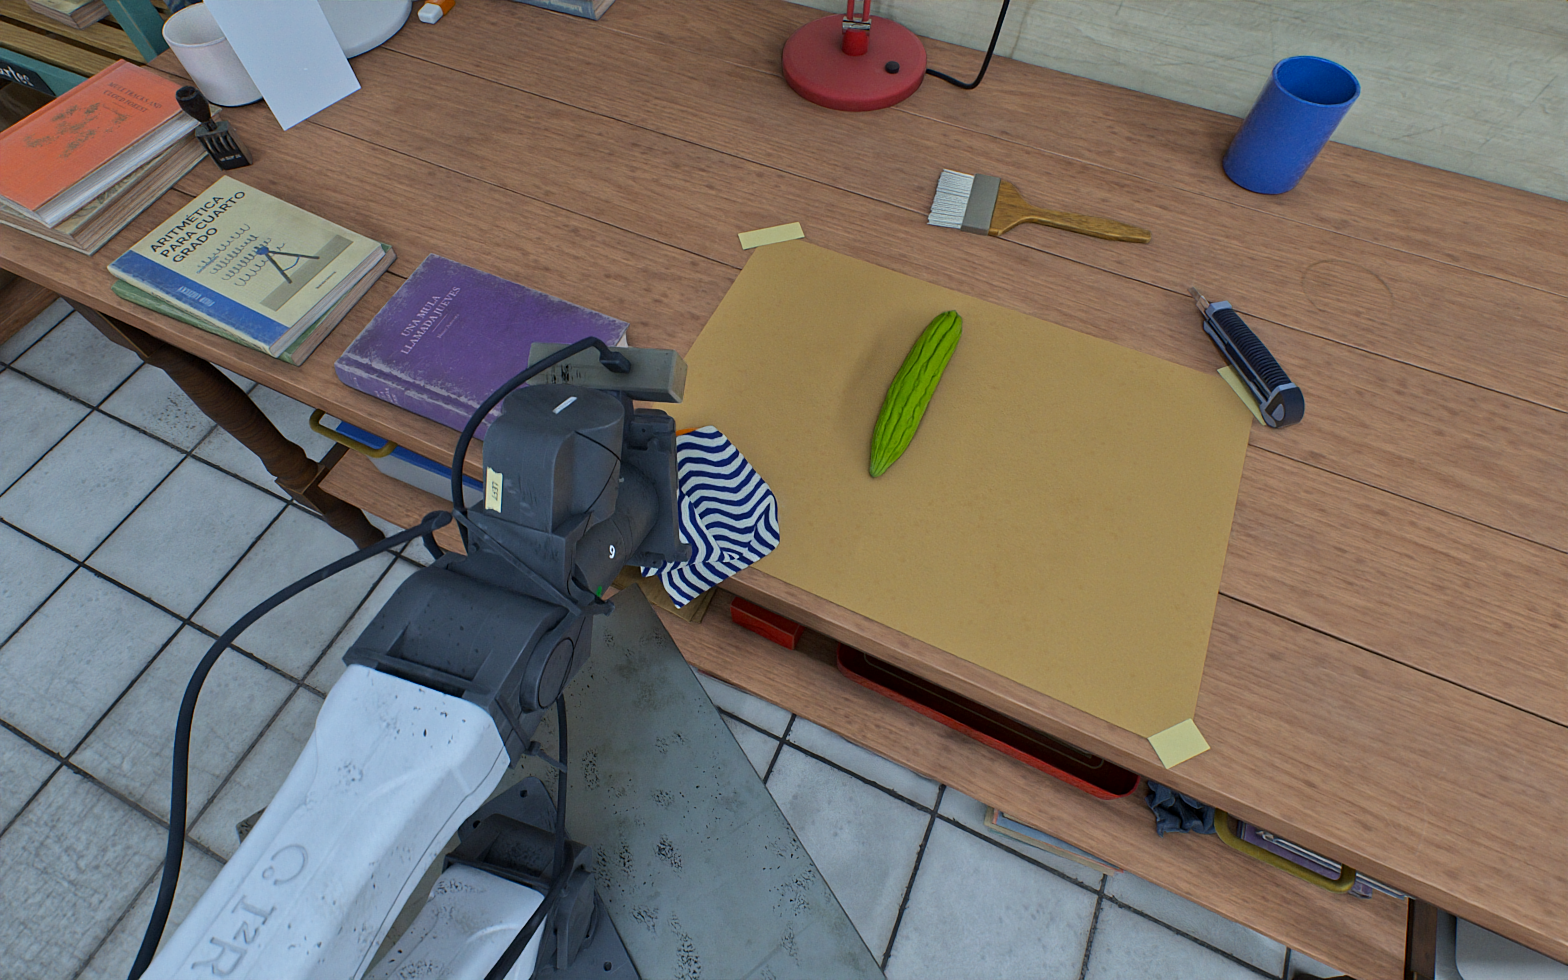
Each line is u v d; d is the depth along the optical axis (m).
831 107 0.911
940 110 0.911
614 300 0.769
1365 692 0.575
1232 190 0.841
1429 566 0.623
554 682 0.346
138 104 0.838
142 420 1.711
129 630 1.473
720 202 0.837
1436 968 1.191
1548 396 0.704
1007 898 1.242
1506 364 0.722
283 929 0.248
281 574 1.527
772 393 0.711
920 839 1.285
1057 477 0.665
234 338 0.734
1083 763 1.086
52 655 1.450
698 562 0.607
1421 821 0.531
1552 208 0.823
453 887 0.433
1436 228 0.810
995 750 1.099
